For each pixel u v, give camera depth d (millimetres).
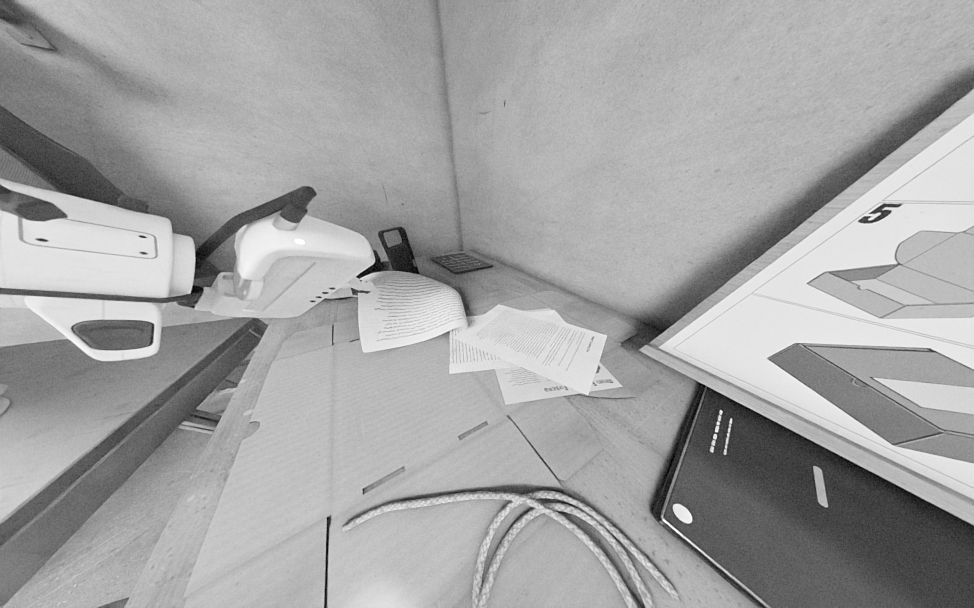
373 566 121
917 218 115
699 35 194
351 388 232
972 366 106
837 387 135
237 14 347
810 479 154
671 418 203
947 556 121
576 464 167
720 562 119
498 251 652
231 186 471
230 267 566
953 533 129
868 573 116
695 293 281
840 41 148
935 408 113
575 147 328
